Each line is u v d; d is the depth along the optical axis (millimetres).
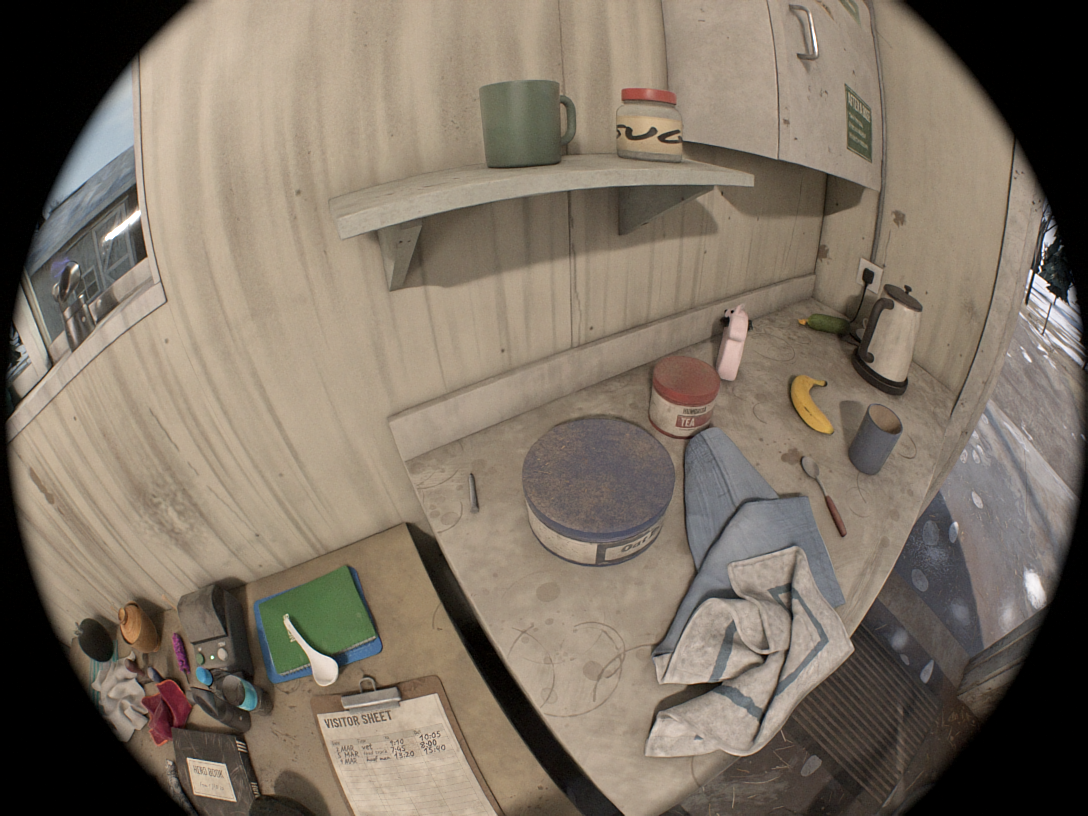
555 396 705
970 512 1187
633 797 234
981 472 1362
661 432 634
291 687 419
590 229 577
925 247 625
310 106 285
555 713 323
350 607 541
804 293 1027
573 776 797
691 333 814
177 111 167
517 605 426
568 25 354
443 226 465
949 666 619
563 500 450
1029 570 633
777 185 738
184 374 354
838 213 861
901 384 667
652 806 220
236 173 279
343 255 416
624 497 448
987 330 490
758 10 246
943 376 702
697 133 487
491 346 604
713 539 464
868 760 510
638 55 424
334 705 410
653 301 731
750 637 345
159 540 406
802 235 900
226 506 476
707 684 329
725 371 694
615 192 560
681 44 398
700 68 405
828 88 339
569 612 417
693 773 245
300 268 393
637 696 331
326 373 484
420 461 609
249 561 546
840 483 517
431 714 422
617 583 442
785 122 353
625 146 413
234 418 430
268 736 328
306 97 274
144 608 408
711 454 537
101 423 271
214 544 487
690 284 760
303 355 452
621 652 374
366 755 350
